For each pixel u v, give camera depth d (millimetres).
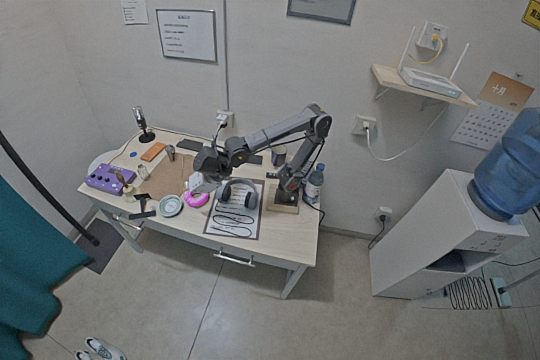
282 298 1172
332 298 1209
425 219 919
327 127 637
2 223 669
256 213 827
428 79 594
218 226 766
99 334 873
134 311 1018
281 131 594
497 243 630
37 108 910
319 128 625
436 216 845
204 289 1188
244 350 955
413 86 606
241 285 1234
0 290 547
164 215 755
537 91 620
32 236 818
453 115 803
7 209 683
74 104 1151
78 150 1245
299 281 1283
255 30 778
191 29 813
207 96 1025
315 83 867
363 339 1021
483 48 610
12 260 712
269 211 844
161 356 868
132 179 872
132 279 1158
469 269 818
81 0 794
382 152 1013
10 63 704
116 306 1015
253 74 900
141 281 1160
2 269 598
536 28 494
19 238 757
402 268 989
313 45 770
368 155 1044
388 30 674
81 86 1168
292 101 945
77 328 859
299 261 696
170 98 1081
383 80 609
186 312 1070
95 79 1105
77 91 1152
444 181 847
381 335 1034
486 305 1108
